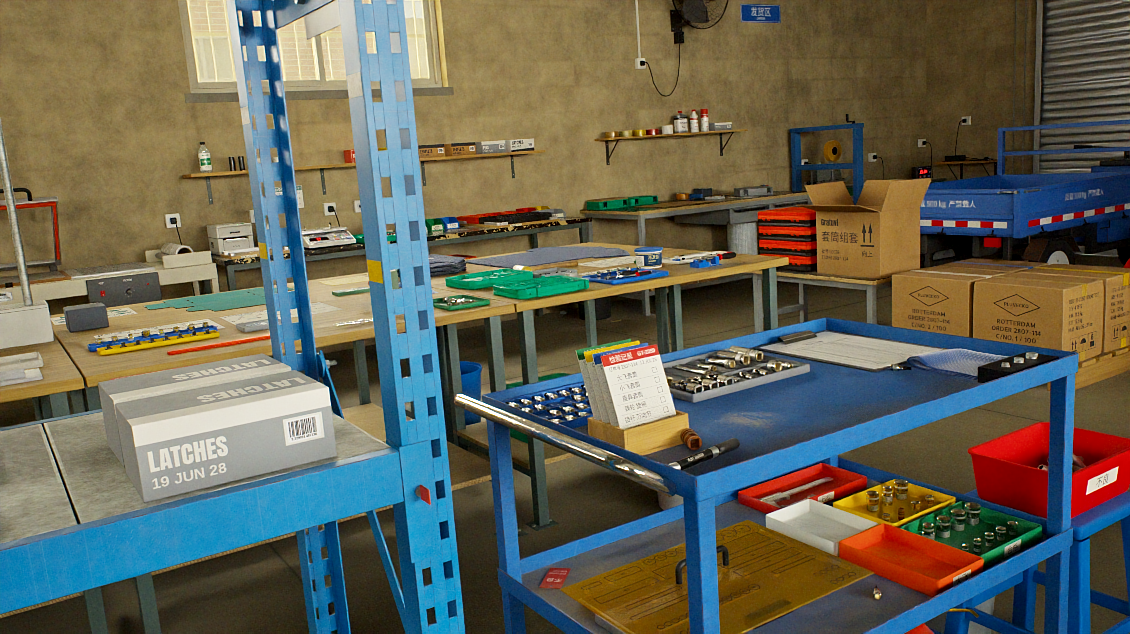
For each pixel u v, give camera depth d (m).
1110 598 2.094
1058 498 1.683
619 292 3.236
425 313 1.052
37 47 5.343
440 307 3.003
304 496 0.976
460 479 3.102
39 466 1.067
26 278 2.875
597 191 7.608
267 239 1.374
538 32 7.135
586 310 4.820
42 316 2.888
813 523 1.864
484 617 2.605
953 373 1.669
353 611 2.695
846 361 1.800
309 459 1.010
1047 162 8.757
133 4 5.588
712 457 1.313
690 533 1.200
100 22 5.503
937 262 6.683
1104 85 8.223
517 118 7.121
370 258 1.025
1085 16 8.283
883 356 1.819
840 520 1.857
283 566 3.036
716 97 8.192
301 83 6.293
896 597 1.553
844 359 1.817
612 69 7.551
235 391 1.022
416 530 1.054
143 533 0.892
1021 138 8.986
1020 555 1.611
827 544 1.723
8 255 5.383
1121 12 8.029
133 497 0.940
